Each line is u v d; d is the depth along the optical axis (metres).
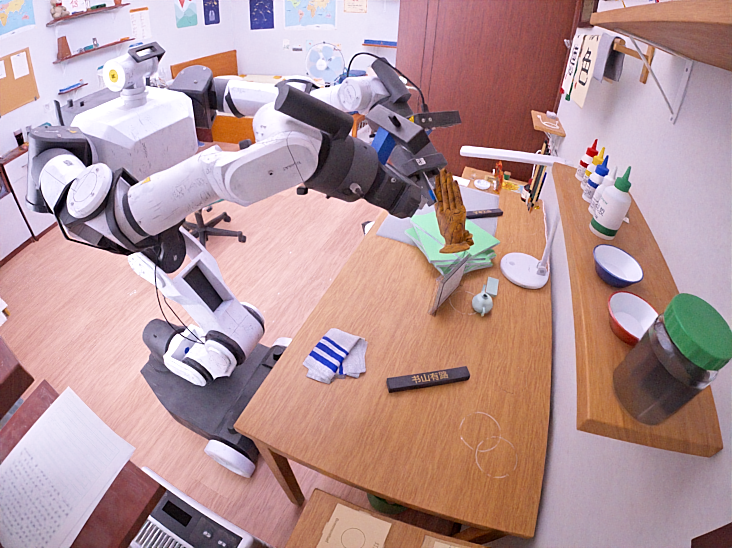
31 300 1.753
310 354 0.746
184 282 0.865
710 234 0.296
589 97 0.951
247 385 1.287
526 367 0.743
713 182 0.297
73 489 0.298
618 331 0.281
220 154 0.368
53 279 1.921
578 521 0.385
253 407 0.651
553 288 0.992
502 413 0.656
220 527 0.604
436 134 1.945
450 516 0.503
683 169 0.375
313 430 0.624
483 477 0.555
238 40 4.068
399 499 0.528
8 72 1.654
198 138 3.776
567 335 0.754
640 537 0.241
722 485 0.166
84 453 0.339
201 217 2.125
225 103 0.779
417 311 0.869
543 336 0.813
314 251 2.245
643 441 0.220
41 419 0.358
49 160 0.414
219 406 1.229
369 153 0.446
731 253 0.251
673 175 0.404
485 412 0.659
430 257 0.945
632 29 0.317
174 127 0.649
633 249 0.412
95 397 1.339
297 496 1.018
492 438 0.615
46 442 0.335
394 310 0.869
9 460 0.295
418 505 0.520
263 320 1.071
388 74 0.584
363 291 0.916
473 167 1.971
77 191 0.351
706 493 0.182
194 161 0.377
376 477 0.559
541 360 0.757
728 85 0.250
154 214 0.376
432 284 0.946
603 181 0.446
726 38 0.127
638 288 0.348
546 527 0.468
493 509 0.507
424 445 0.607
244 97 0.776
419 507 0.519
